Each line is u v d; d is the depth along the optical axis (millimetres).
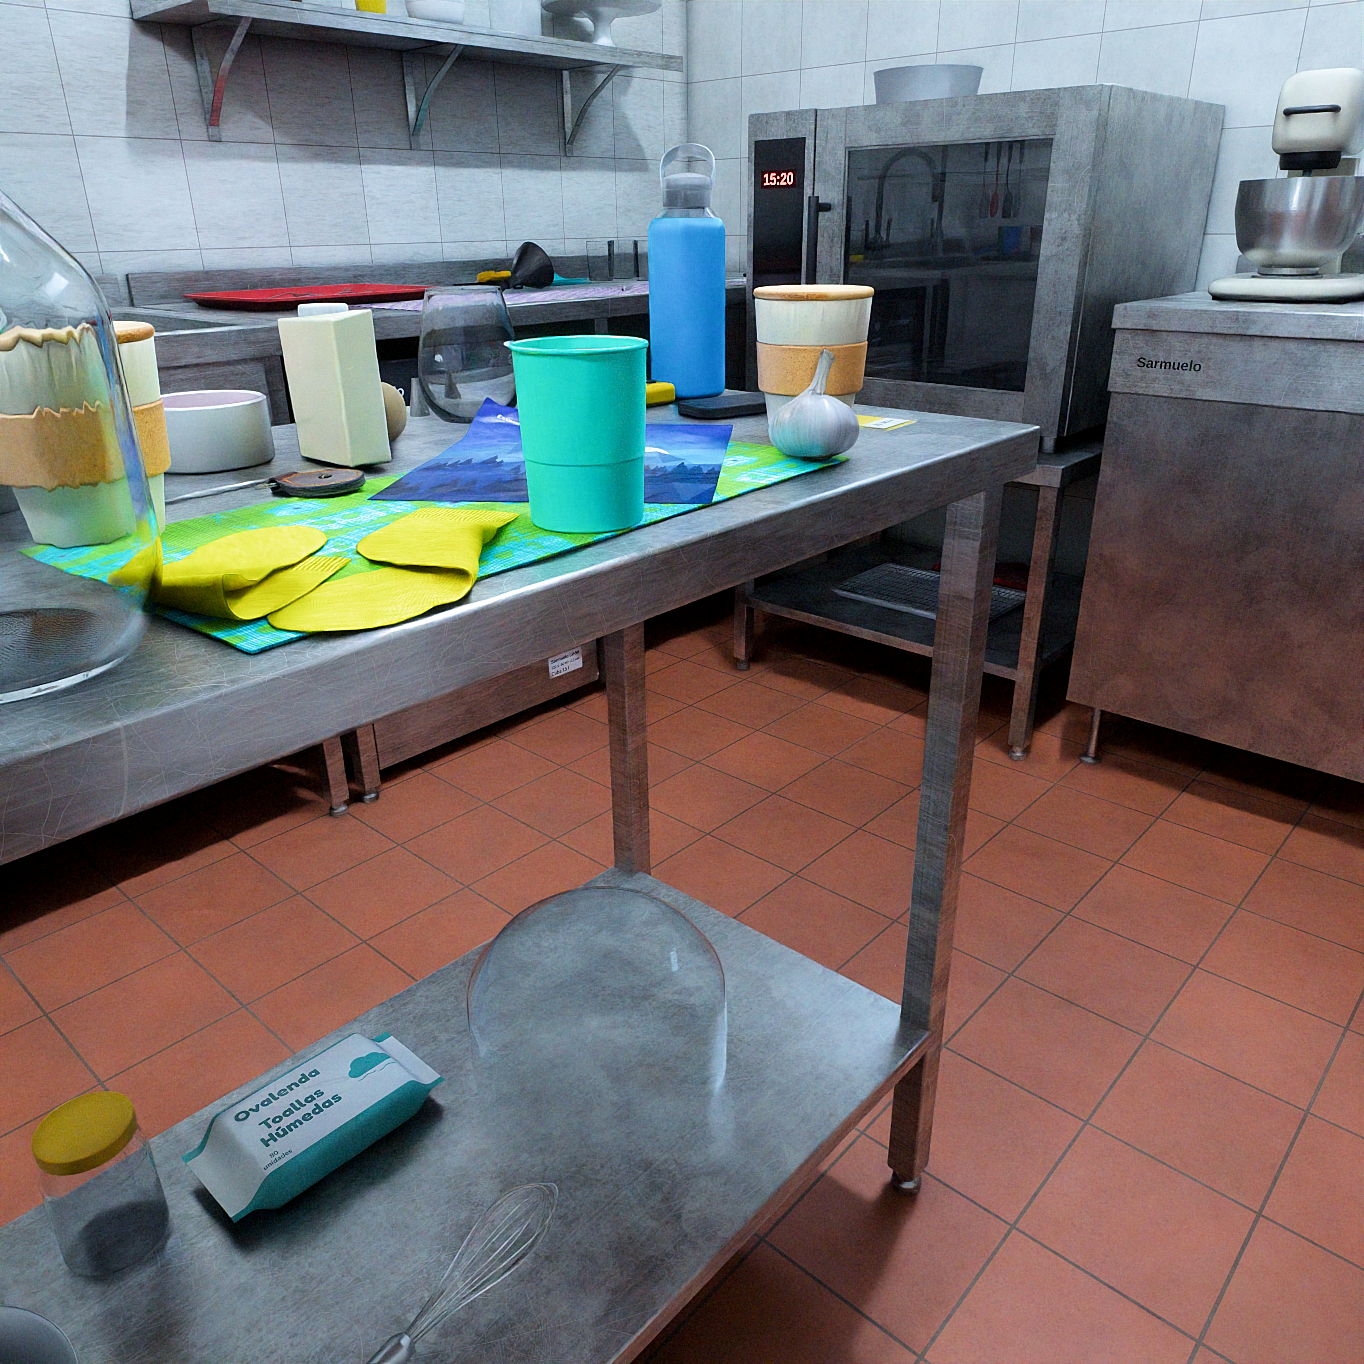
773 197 2190
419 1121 1015
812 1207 1212
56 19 1884
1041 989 1548
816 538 678
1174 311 1745
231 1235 903
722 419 928
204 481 728
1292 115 1705
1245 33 2100
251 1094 984
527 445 577
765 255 2246
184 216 2125
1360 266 2076
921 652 2275
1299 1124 1313
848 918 1711
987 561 924
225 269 2197
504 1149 983
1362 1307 1093
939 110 1906
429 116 2459
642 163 2970
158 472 570
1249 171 2166
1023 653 2113
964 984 1560
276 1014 1520
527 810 2039
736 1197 931
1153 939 1651
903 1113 1180
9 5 1830
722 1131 999
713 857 1880
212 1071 1419
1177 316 1745
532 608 512
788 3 2733
